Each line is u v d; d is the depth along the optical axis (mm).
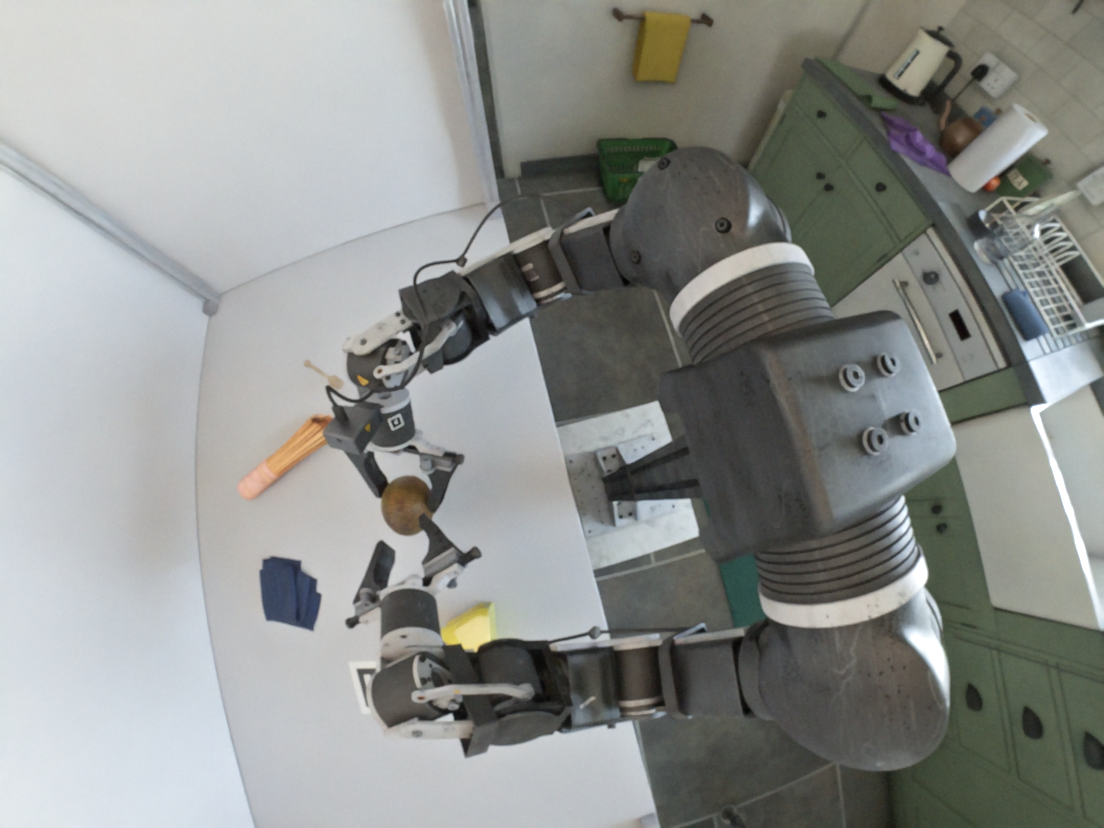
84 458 327
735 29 1042
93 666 257
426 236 691
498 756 422
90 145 278
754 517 169
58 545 265
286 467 525
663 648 265
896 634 114
